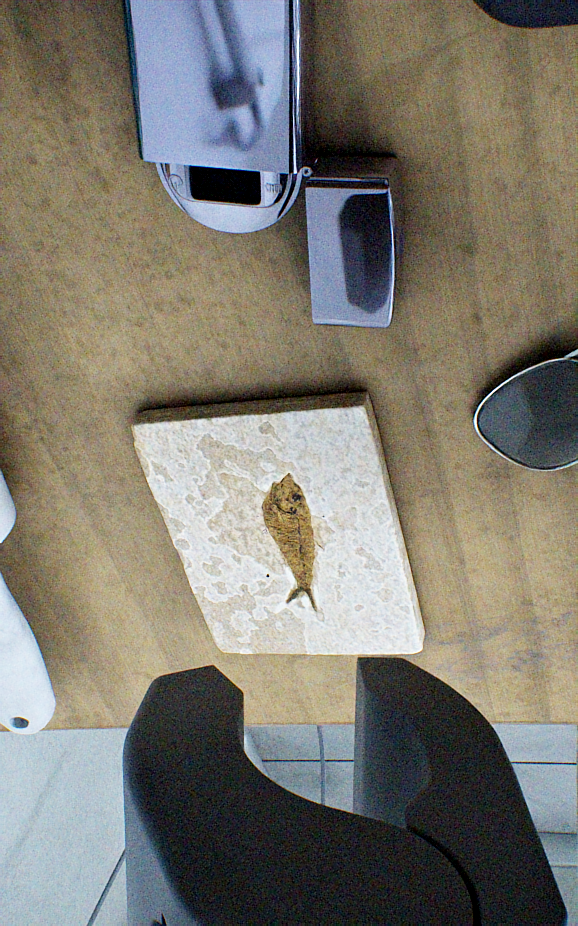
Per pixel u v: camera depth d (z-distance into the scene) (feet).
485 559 1.410
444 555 1.421
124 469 1.448
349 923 0.593
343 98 1.081
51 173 1.201
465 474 1.332
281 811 0.678
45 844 4.579
